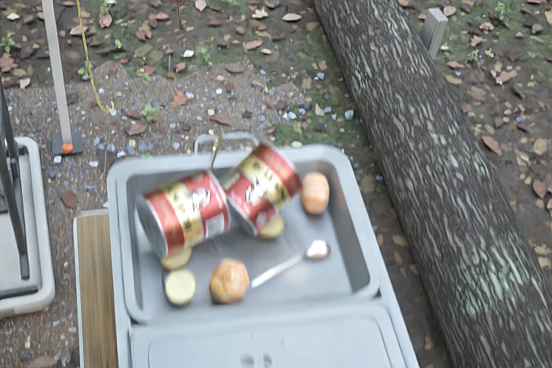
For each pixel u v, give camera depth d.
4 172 1.800
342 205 1.171
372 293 1.052
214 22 2.902
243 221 1.115
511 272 1.892
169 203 1.056
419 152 2.179
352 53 2.532
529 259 1.952
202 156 1.193
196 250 1.146
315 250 1.165
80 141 2.428
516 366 1.743
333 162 1.206
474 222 1.996
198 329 0.986
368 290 1.054
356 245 1.118
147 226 1.099
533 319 1.807
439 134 2.199
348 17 2.606
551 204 2.451
